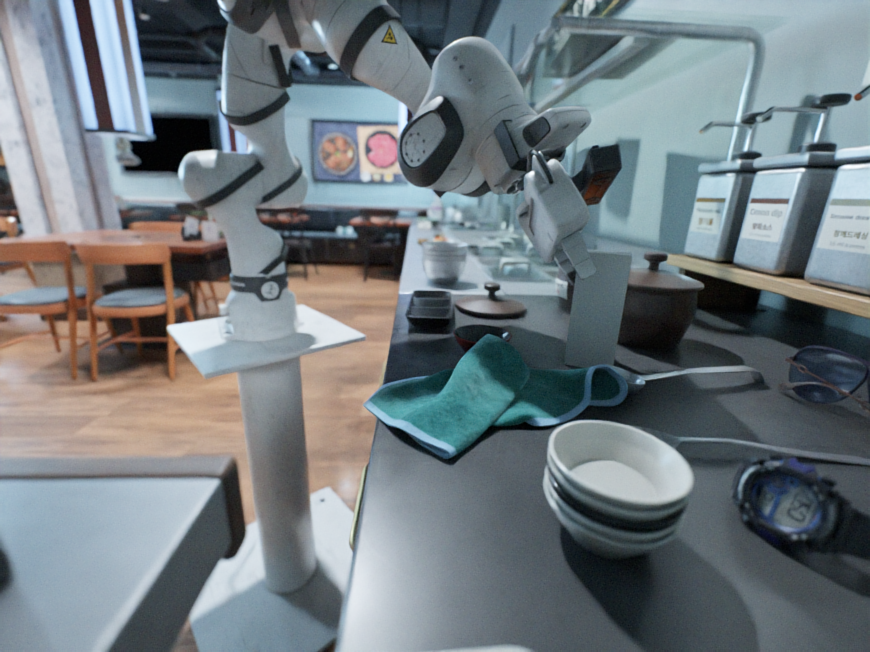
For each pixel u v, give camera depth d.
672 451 0.235
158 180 6.751
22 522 0.150
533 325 0.637
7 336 2.927
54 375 2.354
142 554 0.139
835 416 0.387
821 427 0.367
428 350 0.520
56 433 1.808
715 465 0.309
